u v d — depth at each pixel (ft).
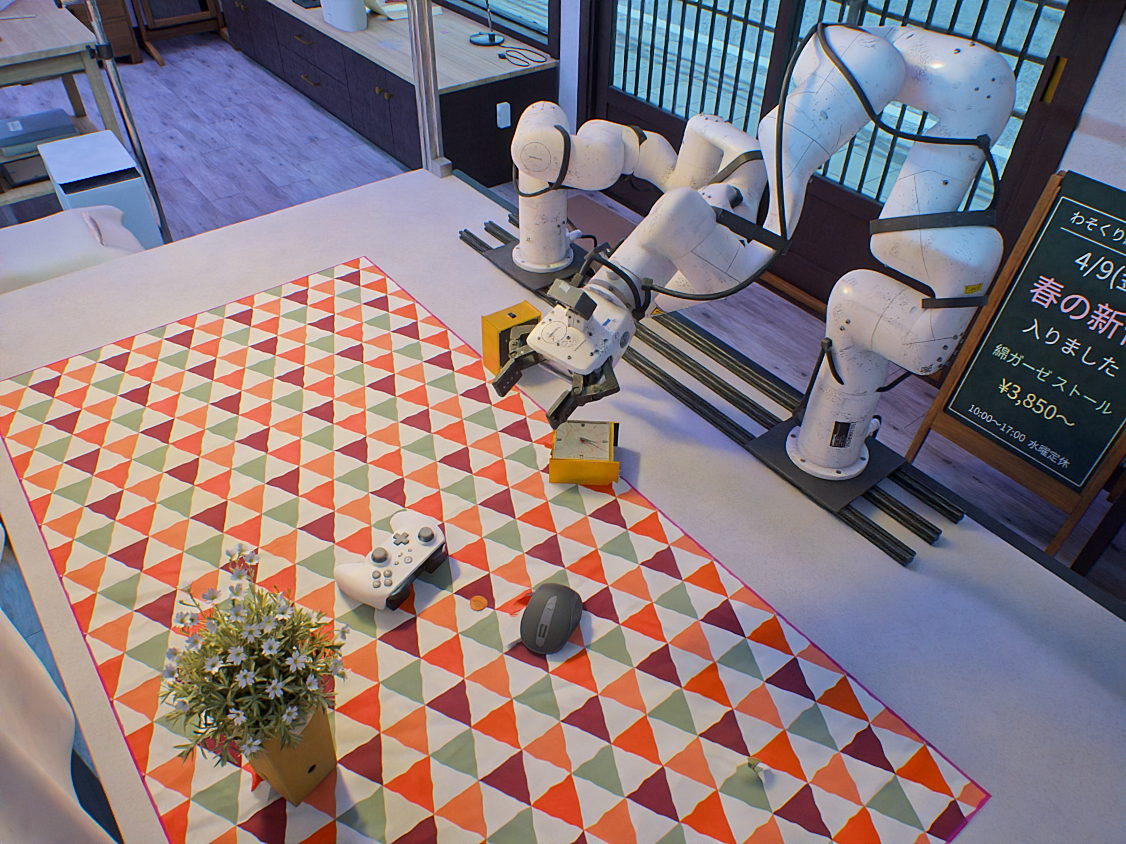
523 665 3.350
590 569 3.725
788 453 4.189
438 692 3.249
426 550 3.606
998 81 2.943
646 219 3.189
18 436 4.277
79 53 9.750
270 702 2.448
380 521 3.906
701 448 4.344
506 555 3.773
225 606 3.524
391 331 5.054
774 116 2.994
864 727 3.180
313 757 2.820
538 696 3.248
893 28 3.248
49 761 2.773
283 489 4.045
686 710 3.218
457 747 3.082
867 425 3.950
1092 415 6.461
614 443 4.318
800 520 3.981
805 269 10.061
